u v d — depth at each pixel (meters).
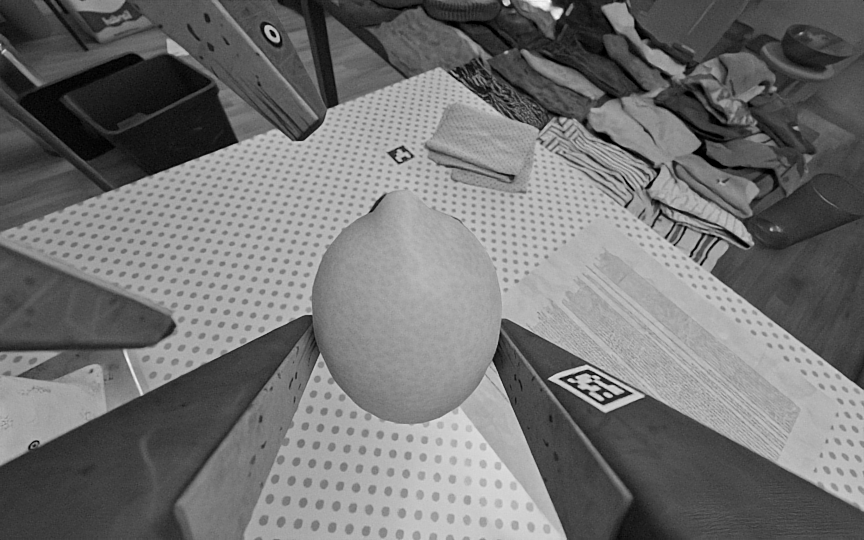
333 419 0.361
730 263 1.691
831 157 2.260
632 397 0.057
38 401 0.268
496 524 0.327
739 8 1.591
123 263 0.430
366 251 0.064
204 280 0.429
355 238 0.067
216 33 0.059
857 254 1.811
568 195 0.572
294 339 0.076
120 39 2.175
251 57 0.062
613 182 0.770
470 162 0.570
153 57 1.532
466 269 0.065
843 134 2.425
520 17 1.078
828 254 1.790
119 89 1.488
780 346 0.460
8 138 1.659
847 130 2.459
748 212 0.714
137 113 1.591
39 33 2.086
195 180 0.511
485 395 0.389
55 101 1.356
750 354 0.449
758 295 1.605
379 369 0.064
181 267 0.435
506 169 0.556
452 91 0.697
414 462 0.347
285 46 0.065
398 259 0.061
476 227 0.516
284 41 0.065
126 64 1.478
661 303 0.477
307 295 0.432
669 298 0.483
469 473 0.347
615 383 0.061
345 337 0.064
